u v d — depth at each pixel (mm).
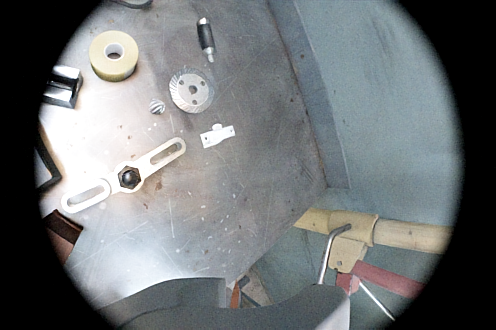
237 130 356
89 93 207
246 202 363
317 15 385
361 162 470
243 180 361
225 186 337
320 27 395
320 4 366
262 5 414
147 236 251
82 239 195
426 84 287
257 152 384
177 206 282
